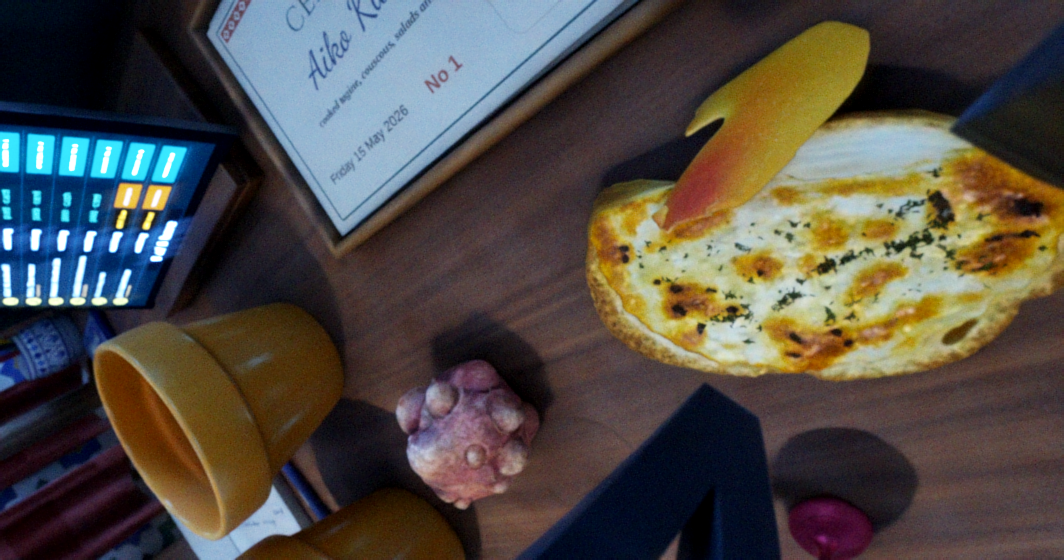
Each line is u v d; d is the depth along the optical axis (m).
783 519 0.192
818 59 0.125
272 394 0.319
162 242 0.413
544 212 0.224
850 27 0.121
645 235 0.171
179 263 0.429
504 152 0.226
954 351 0.116
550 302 0.240
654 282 0.175
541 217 0.226
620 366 0.226
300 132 0.289
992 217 0.101
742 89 0.141
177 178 0.347
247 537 0.626
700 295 0.164
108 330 0.694
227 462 0.283
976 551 0.142
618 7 0.160
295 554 0.310
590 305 0.226
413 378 0.328
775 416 0.182
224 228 0.385
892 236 0.119
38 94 0.422
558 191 0.216
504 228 0.242
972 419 0.134
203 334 0.327
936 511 0.149
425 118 0.232
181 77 0.356
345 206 0.289
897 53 0.119
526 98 0.190
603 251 0.185
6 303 0.448
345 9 0.236
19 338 0.784
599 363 0.233
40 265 0.406
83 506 1.343
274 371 0.326
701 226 0.156
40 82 0.411
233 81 0.310
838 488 0.172
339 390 0.374
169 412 0.400
